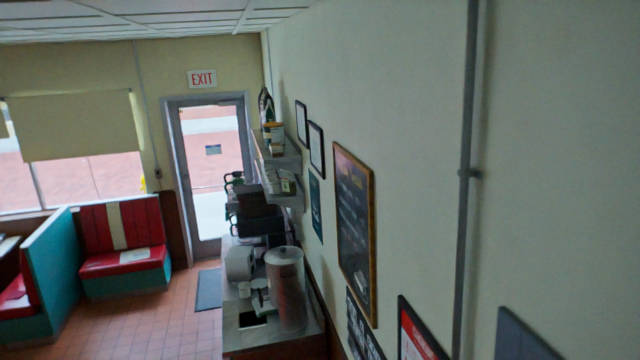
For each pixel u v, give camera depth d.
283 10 2.153
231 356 2.525
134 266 4.614
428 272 1.052
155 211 4.913
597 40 0.499
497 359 0.771
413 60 0.986
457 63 0.803
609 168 0.505
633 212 0.481
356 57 1.403
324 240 2.385
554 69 0.570
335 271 2.189
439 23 0.850
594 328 0.558
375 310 1.542
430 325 1.081
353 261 1.740
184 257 5.311
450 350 0.986
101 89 4.542
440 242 0.967
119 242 4.893
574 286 0.583
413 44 0.976
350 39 1.443
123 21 2.126
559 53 0.558
